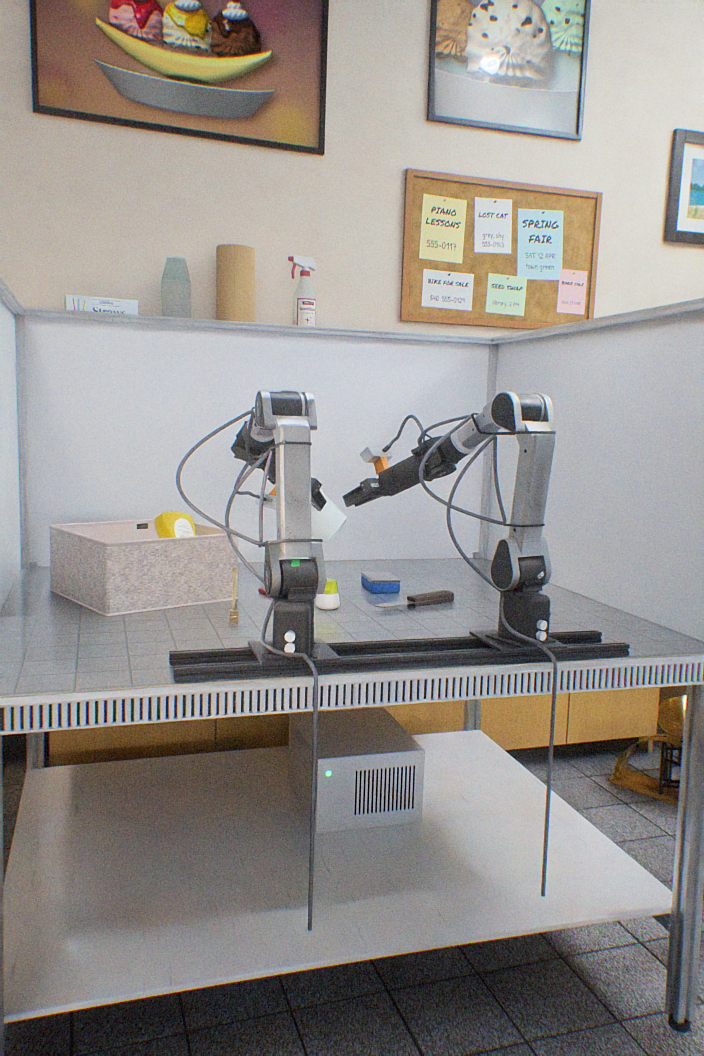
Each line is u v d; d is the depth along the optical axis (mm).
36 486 2205
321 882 1738
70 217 2710
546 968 1865
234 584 1682
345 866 1802
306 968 1486
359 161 2976
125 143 2733
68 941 1531
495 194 3139
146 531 2083
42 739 2244
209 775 2229
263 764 2307
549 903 1692
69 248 2721
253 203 2881
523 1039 1655
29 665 1380
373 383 2427
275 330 2308
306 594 1387
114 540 2033
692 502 1693
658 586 1797
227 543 1878
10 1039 1621
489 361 2512
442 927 1601
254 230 2894
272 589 1366
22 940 1532
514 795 2167
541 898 1709
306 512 1391
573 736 2961
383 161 3003
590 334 2036
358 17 2913
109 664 1396
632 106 3280
